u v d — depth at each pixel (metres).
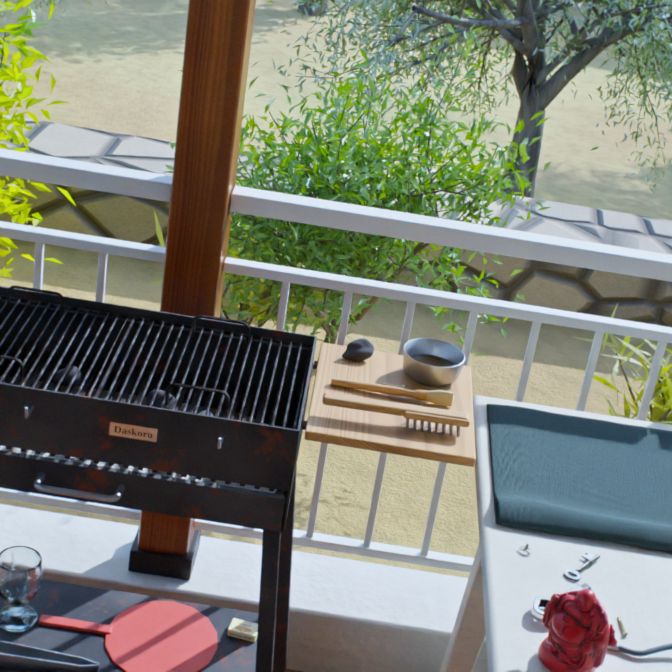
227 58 2.191
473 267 4.333
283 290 2.411
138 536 2.663
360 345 2.165
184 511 2.000
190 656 2.340
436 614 2.655
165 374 2.267
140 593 2.611
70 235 2.399
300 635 2.629
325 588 2.679
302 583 2.683
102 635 2.363
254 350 2.236
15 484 2.000
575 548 1.906
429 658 2.631
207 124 2.242
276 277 2.394
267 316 3.826
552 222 4.419
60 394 1.934
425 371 2.099
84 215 4.349
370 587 2.704
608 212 4.590
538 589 1.804
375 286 2.389
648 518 1.992
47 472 1.987
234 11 2.157
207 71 2.203
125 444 1.963
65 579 2.609
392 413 1.982
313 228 3.438
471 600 2.350
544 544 1.904
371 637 2.619
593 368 2.436
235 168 2.347
